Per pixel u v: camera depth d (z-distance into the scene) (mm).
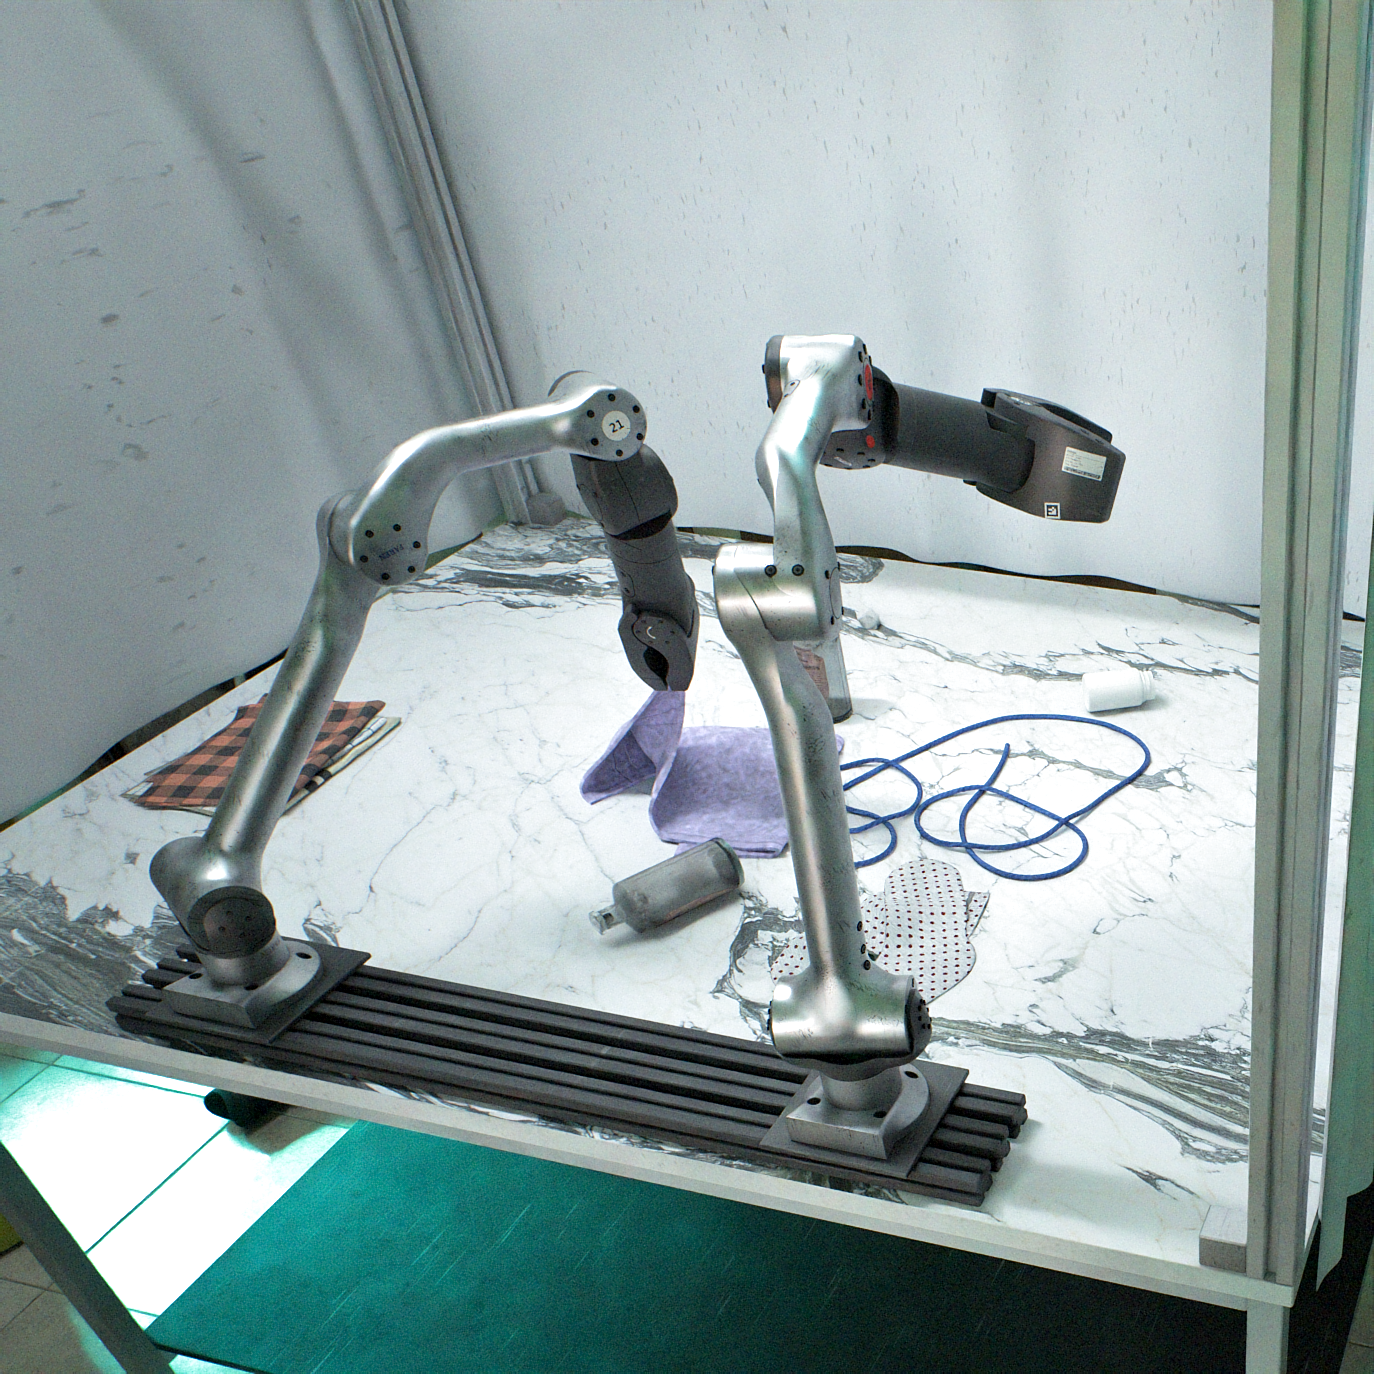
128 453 1716
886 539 2240
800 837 1107
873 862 1619
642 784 1732
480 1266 1993
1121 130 1797
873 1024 1187
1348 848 1001
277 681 1280
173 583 1804
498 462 1314
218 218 1767
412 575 1284
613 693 1893
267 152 1828
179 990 1337
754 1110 1310
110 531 1721
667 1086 1312
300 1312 1929
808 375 1099
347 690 1884
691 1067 1324
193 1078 1414
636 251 2039
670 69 1880
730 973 1473
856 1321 1937
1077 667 1973
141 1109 2519
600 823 1669
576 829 1659
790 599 999
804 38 1824
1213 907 1574
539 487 2321
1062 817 1699
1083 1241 1220
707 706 1873
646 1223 2056
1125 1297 1977
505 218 2044
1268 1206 1148
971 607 2102
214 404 1810
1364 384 1911
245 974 1347
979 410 1254
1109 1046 1403
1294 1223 1140
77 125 1600
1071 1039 1409
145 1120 2499
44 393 1620
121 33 1627
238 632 1891
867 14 1775
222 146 1767
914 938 1507
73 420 1655
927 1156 1249
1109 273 1909
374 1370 1864
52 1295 2220
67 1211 2344
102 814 1661
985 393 1279
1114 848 1653
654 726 1722
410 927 1518
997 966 1491
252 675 3348
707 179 1954
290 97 1830
